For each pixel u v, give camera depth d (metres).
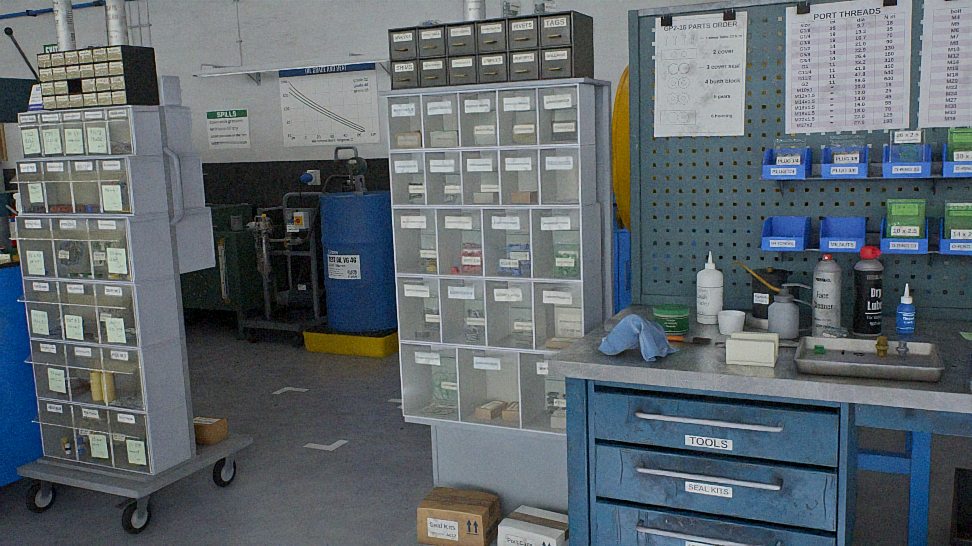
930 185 2.216
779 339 2.091
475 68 2.419
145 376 3.182
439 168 2.504
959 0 2.124
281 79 6.536
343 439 4.165
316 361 5.681
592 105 2.397
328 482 3.643
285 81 6.523
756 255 2.428
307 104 6.471
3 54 7.797
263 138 6.702
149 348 3.200
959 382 1.694
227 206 6.591
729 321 2.143
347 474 3.723
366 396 4.856
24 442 3.468
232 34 6.674
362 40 6.192
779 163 2.302
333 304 5.885
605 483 1.997
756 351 1.861
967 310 2.215
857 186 2.290
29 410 3.485
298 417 4.527
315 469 3.794
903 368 1.711
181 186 3.233
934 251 2.133
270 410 4.665
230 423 4.470
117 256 3.134
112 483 3.218
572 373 1.960
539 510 2.638
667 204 2.705
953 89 2.159
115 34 3.128
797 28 2.290
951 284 2.231
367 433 4.238
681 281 2.702
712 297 2.267
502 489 2.823
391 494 3.495
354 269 5.764
